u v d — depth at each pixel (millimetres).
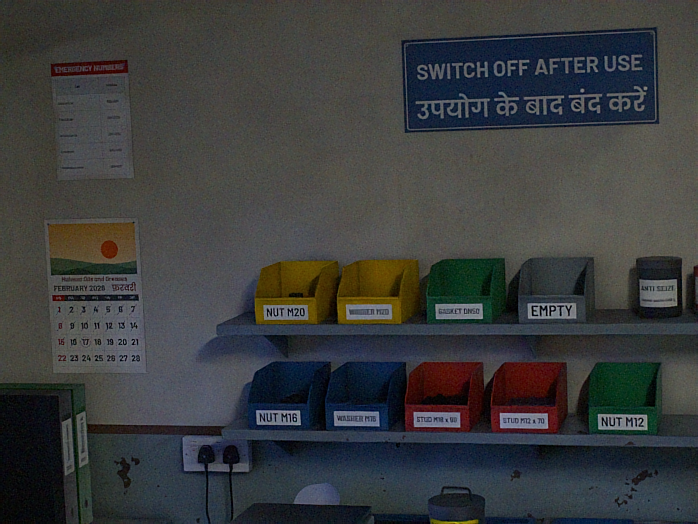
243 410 3850
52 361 3968
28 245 3948
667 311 3400
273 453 3842
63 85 3873
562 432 3430
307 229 3755
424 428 3501
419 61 3637
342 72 3690
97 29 3836
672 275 3396
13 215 3950
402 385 3670
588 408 3401
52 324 3954
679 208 3526
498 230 3637
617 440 3380
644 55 3504
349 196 3720
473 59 3604
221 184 3798
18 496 3813
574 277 3584
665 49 3494
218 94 3775
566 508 3670
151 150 3835
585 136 3561
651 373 3564
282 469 3841
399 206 3691
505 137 3608
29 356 3983
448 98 3629
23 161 3926
